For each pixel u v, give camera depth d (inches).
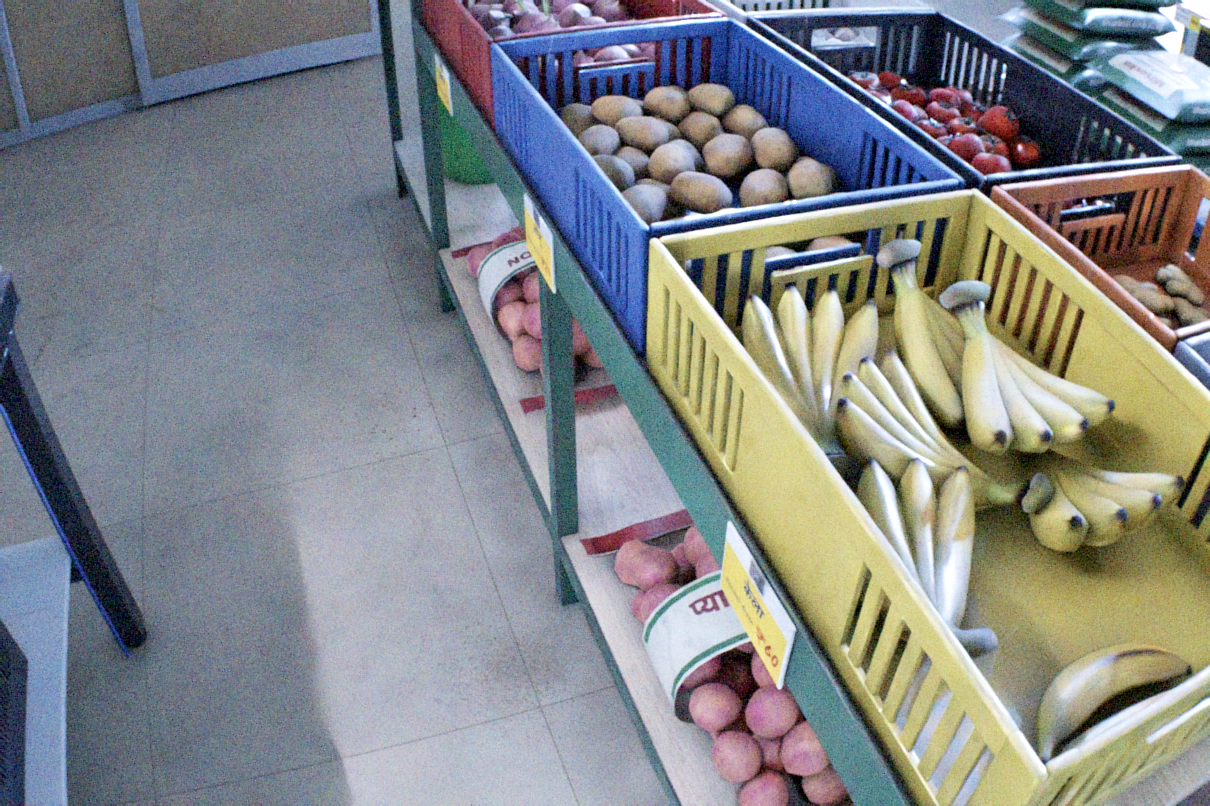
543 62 49.98
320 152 110.92
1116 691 22.73
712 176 40.69
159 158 113.15
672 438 32.41
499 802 49.67
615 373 37.16
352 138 113.60
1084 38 100.37
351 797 49.60
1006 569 27.59
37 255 95.91
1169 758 21.73
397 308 84.97
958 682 19.23
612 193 34.47
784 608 26.30
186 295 87.80
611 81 52.03
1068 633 25.60
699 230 33.17
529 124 43.92
